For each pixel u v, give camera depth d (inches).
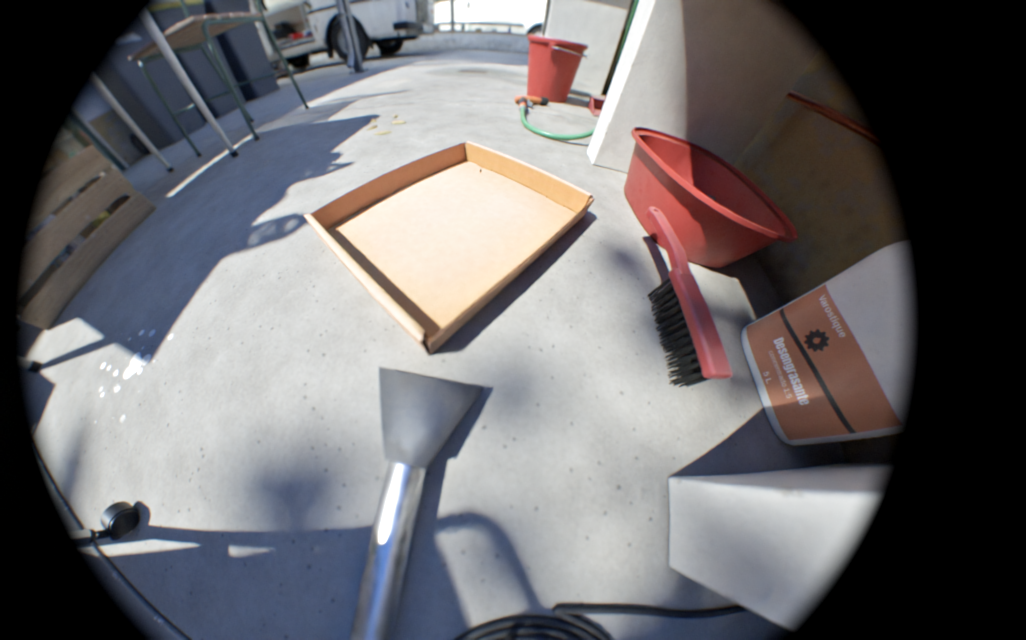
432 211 14.32
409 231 13.30
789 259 11.24
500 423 8.28
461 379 9.10
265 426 7.76
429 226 13.53
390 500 5.79
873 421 3.38
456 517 6.65
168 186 21.52
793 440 6.45
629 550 5.85
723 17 6.74
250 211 15.48
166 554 4.59
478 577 5.67
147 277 12.05
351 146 21.12
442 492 7.06
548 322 10.46
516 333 10.16
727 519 4.18
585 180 17.63
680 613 4.31
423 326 10.13
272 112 37.54
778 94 8.59
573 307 10.90
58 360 7.83
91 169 10.24
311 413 8.18
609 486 7.03
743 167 14.74
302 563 5.49
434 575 5.68
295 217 14.59
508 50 145.51
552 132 23.94
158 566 4.26
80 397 6.93
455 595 5.36
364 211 14.43
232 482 6.52
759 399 8.29
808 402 5.87
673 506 6.21
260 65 52.55
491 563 5.90
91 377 7.68
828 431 4.96
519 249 12.65
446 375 9.17
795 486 3.05
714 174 14.21
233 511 5.99
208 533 5.40
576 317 10.62
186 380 8.38
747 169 14.34
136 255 13.64
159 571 4.18
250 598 4.55
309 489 6.79
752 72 8.45
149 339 9.36
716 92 10.70
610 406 8.54
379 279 11.43
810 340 6.09
